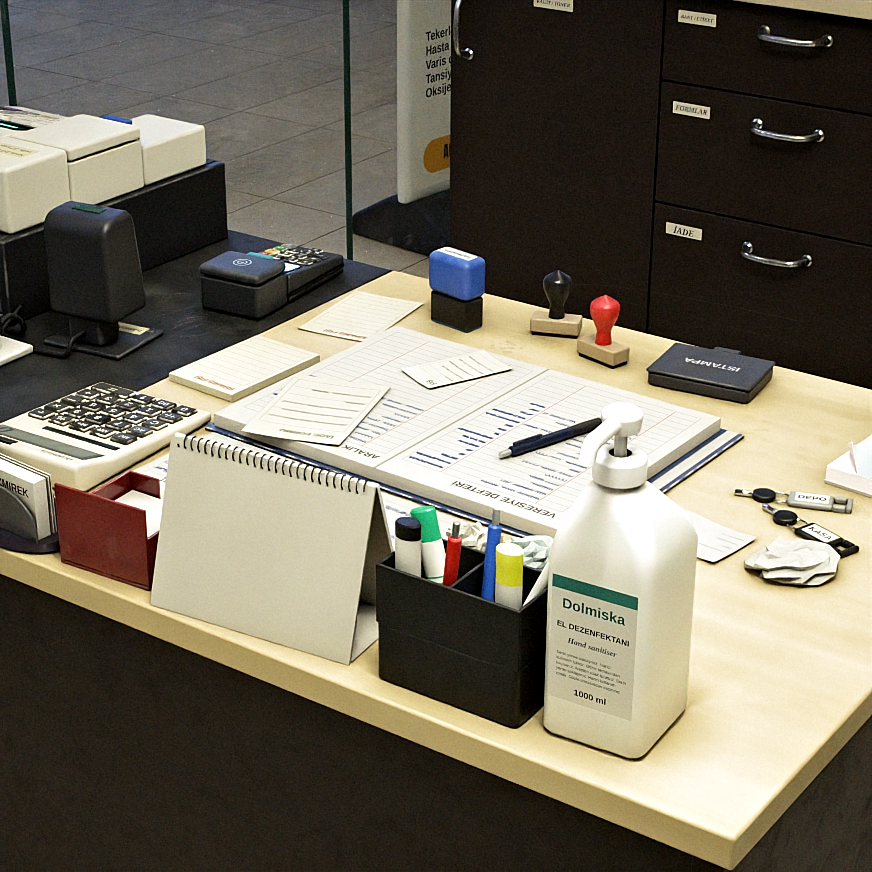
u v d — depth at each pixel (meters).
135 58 6.275
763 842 1.387
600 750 1.370
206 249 2.339
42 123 2.267
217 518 1.517
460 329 2.097
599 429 1.260
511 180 3.486
